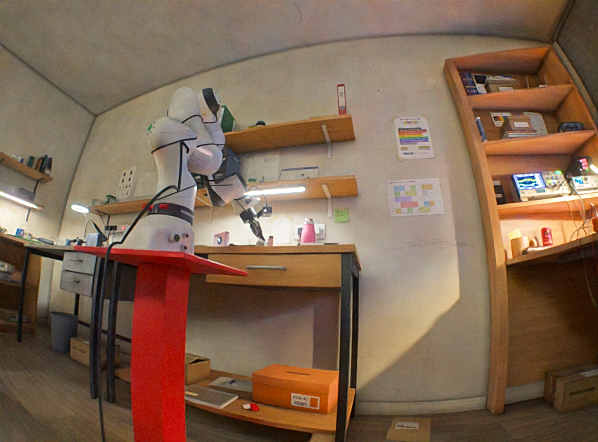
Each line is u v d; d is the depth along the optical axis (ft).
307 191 4.589
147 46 5.888
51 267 6.722
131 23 5.040
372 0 4.772
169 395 1.670
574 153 3.511
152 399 1.584
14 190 5.201
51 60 5.405
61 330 4.426
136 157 6.783
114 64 6.284
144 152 6.731
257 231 3.927
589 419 1.585
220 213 5.376
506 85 3.981
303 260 2.716
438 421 2.967
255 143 5.272
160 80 7.263
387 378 3.684
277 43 6.194
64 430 1.745
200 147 2.331
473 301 3.660
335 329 4.144
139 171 6.551
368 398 3.657
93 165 7.487
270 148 5.452
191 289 5.055
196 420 3.029
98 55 5.798
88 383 3.261
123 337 4.935
